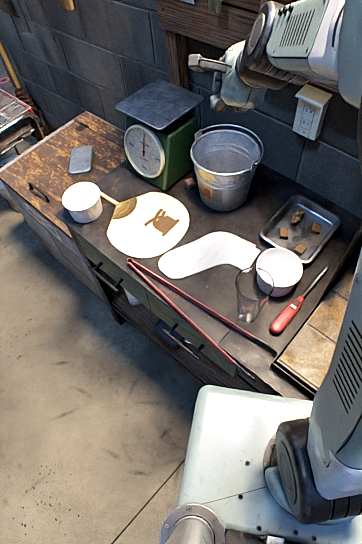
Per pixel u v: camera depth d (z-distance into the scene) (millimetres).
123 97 1469
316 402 314
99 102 1618
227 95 512
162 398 1582
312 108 871
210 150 1056
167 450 1466
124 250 1018
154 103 995
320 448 310
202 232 1037
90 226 1075
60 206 1393
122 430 1519
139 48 1190
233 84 492
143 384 1619
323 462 305
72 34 1387
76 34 1369
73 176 1476
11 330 1797
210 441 523
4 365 1701
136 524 1326
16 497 1395
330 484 305
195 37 909
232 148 1053
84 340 1747
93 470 1439
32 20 1519
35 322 1813
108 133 1612
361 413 241
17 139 1669
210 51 1002
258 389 1364
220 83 602
